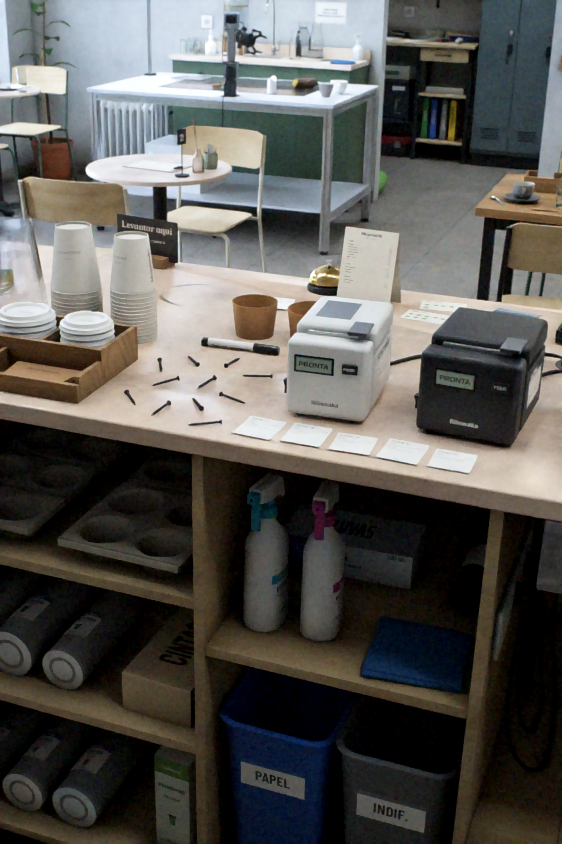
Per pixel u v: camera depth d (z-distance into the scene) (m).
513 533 1.592
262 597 1.701
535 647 2.061
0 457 2.007
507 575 1.609
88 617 1.967
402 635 1.711
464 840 1.659
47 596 2.008
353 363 1.533
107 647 1.955
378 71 7.033
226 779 1.904
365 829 1.764
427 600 1.825
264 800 1.818
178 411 1.605
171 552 1.780
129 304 1.835
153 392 1.669
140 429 1.555
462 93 8.608
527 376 1.510
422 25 8.848
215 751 1.823
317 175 7.015
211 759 1.811
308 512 1.966
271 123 6.992
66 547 1.801
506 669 1.866
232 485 1.695
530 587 1.651
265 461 1.502
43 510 1.844
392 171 8.395
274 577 1.693
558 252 3.469
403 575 1.848
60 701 1.878
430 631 1.715
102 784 2.017
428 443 1.521
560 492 1.393
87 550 1.724
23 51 7.703
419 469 1.446
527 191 4.038
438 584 1.871
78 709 1.859
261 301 1.936
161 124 7.090
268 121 6.994
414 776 1.677
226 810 1.933
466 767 1.605
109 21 7.544
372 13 6.910
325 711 2.058
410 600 1.824
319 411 1.576
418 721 1.993
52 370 1.684
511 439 1.498
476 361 1.477
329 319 1.595
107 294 2.116
